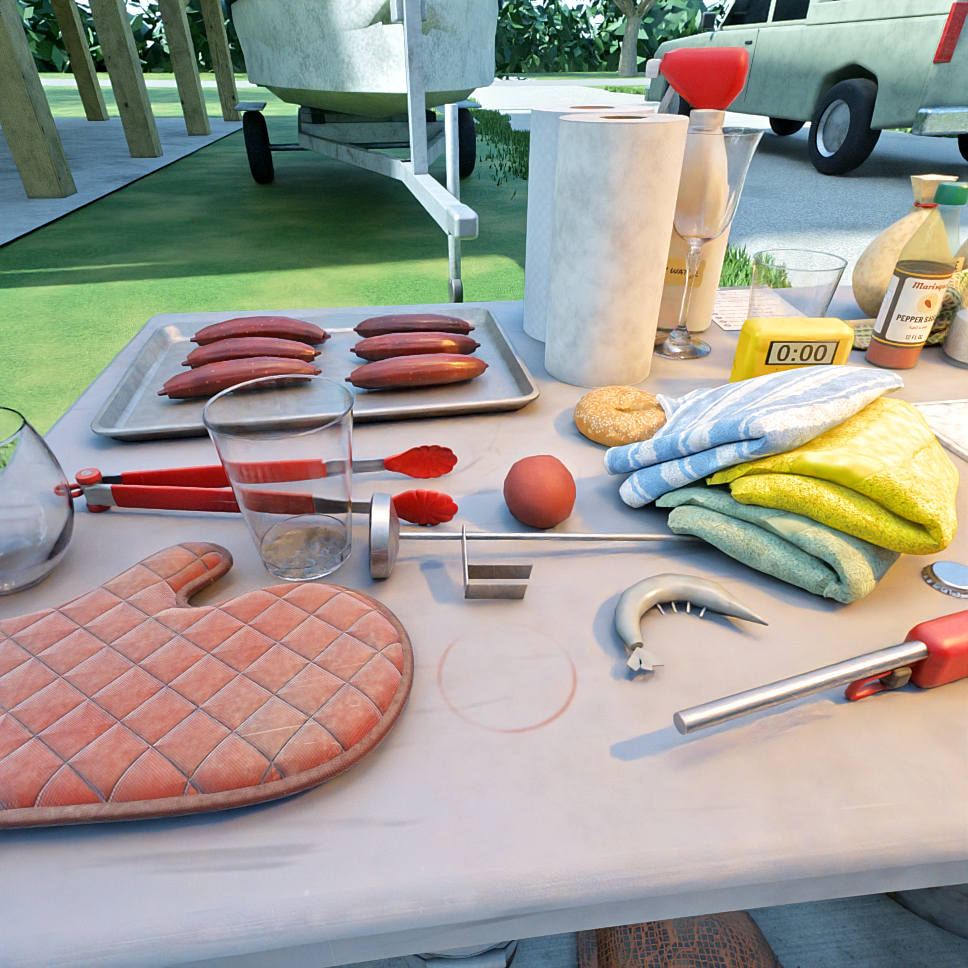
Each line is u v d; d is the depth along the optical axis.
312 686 0.308
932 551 0.366
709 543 0.442
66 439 0.566
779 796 0.291
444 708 0.330
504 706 0.331
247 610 0.350
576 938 0.906
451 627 0.377
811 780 0.298
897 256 0.743
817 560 0.392
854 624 0.379
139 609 0.352
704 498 0.422
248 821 0.282
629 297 0.602
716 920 0.857
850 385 0.450
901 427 0.446
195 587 0.383
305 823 0.281
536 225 0.703
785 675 0.348
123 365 0.702
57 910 0.255
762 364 0.588
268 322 0.726
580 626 0.377
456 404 0.582
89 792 0.271
